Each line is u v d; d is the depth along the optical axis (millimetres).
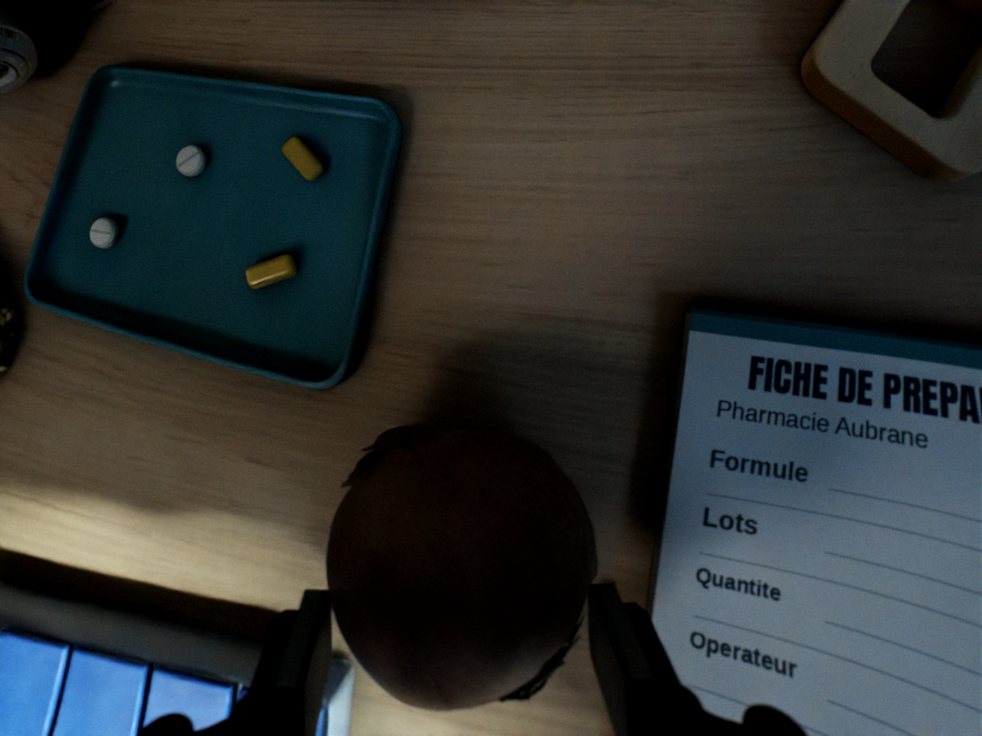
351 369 221
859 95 213
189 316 243
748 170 228
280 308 238
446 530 142
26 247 271
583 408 208
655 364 209
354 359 222
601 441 203
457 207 244
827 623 162
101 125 284
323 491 212
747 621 166
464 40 270
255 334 236
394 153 247
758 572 170
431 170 251
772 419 186
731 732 115
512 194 242
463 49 269
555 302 224
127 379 240
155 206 264
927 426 176
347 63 276
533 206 239
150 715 170
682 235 224
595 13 264
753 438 185
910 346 185
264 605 200
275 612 198
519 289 228
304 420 223
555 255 230
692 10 256
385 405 220
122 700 173
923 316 197
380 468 167
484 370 219
